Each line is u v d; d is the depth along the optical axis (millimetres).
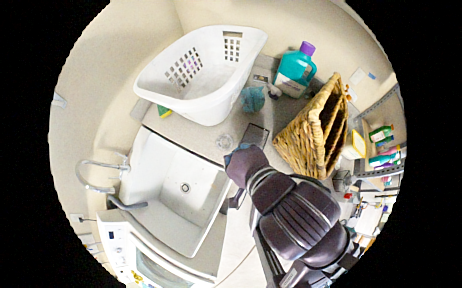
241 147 249
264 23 280
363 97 235
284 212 72
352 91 217
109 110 272
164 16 237
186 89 485
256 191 116
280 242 51
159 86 341
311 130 182
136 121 460
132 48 232
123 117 366
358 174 266
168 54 302
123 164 375
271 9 193
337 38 133
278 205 90
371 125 279
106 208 257
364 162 243
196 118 331
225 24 346
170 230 416
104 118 256
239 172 169
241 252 864
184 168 719
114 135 336
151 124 468
